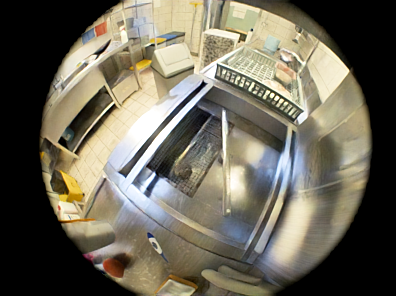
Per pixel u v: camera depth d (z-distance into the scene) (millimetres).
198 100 512
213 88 588
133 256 222
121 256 210
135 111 1508
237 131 598
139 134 397
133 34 1272
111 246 218
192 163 526
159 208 315
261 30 1257
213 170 500
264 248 260
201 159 537
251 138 589
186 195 445
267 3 156
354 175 112
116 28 900
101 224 219
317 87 530
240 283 114
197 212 420
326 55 413
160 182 454
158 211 311
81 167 1048
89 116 1176
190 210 421
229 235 386
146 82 1801
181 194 444
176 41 1901
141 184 439
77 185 874
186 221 337
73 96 681
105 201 288
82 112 1193
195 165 524
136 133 398
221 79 579
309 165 310
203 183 473
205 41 1292
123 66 1568
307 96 637
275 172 522
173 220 305
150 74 1916
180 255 254
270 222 326
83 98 830
